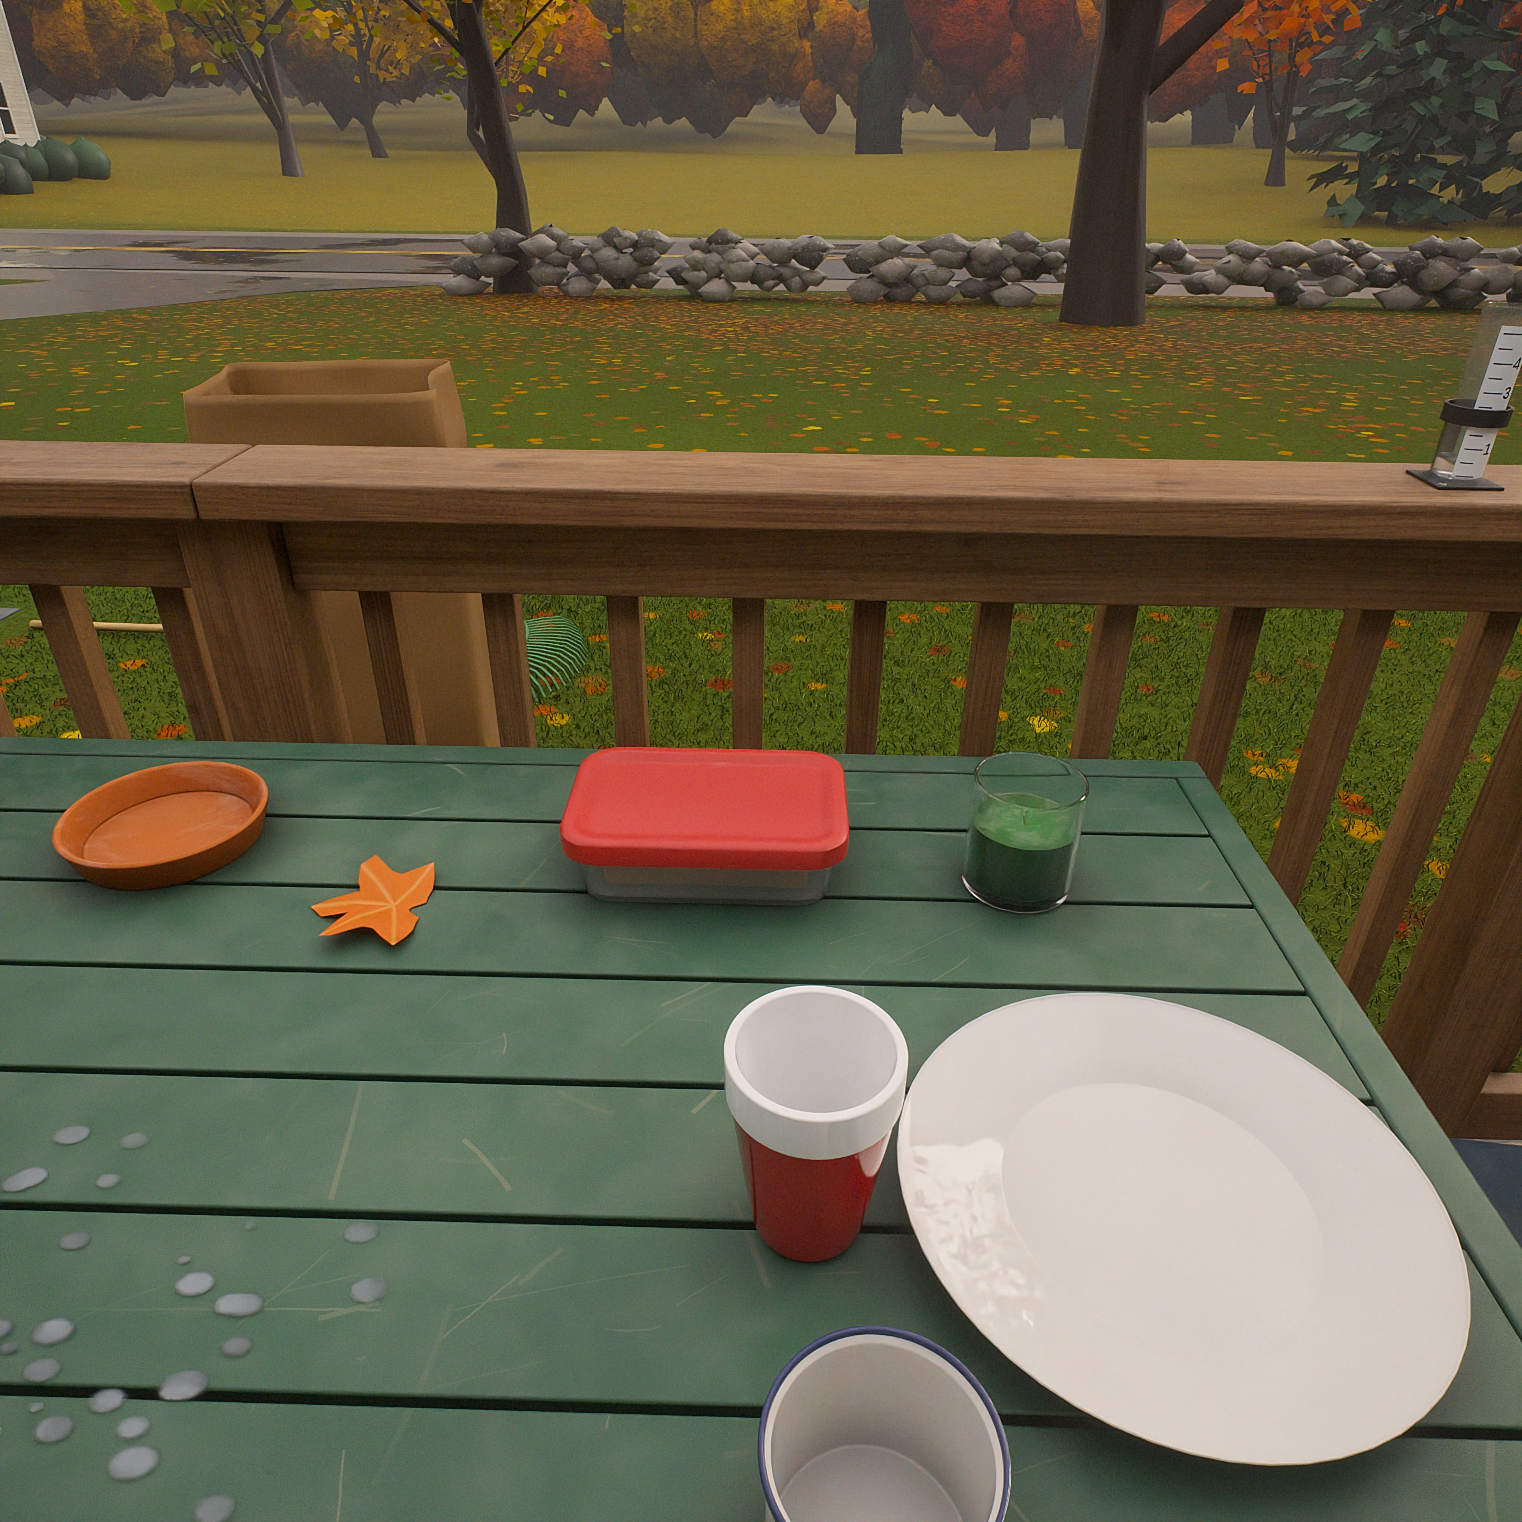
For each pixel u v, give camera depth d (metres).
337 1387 0.464
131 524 1.032
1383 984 1.784
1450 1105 1.350
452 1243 0.526
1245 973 0.705
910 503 0.942
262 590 1.035
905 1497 0.426
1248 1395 0.451
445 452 1.045
